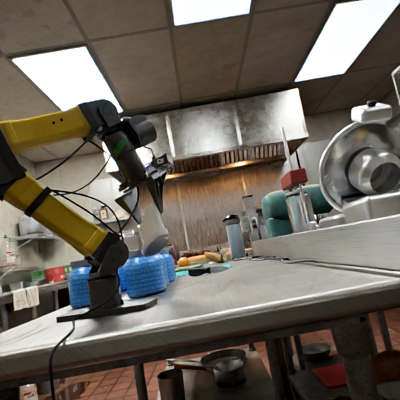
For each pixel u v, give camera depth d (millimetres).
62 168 4736
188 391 1852
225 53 2900
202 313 489
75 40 2399
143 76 3027
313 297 478
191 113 3665
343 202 1168
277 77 3506
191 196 4660
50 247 4575
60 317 672
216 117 3655
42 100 3124
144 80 3097
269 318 470
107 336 471
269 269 994
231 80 3393
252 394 1675
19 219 3903
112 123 740
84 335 484
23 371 463
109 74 2899
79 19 2208
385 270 588
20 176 613
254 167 4676
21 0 1977
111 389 2802
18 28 2189
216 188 4673
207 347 522
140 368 1436
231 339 524
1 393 522
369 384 522
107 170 3575
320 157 4724
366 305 472
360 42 3083
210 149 3603
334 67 3476
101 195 4674
